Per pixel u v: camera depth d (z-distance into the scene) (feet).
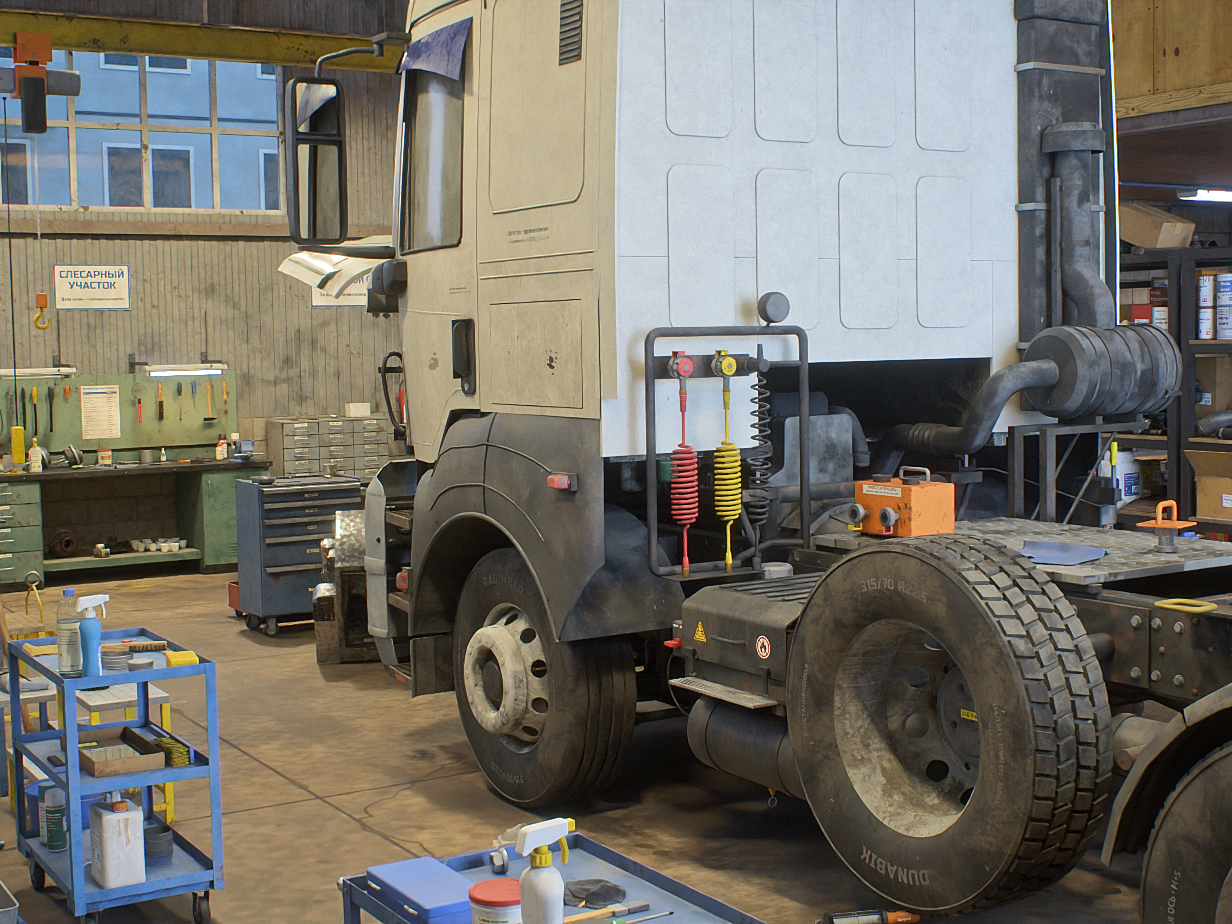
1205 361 29.487
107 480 44.073
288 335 46.552
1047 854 13.638
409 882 9.655
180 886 16.842
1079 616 16.217
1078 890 17.774
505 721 20.819
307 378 46.892
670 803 21.427
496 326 20.637
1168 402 21.562
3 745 22.202
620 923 9.239
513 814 21.059
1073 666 13.607
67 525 43.589
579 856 10.661
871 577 14.758
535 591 20.553
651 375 18.534
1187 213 44.762
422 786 22.455
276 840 20.118
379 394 48.090
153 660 17.521
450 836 20.172
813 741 15.599
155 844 17.699
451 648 23.348
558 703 20.178
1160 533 17.493
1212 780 11.786
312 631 34.622
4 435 42.488
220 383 45.423
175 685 29.366
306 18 46.364
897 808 15.046
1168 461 28.647
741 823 20.489
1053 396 20.935
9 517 40.568
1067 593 16.401
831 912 17.267
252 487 33.880
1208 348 27.812
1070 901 17.437
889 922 16.710
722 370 18.741
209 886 17.003
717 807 21.205
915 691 15.694
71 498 43.599
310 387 46.943
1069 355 20.673
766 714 17.275
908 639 15.421
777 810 21.018
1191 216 44.852
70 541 42.571
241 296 45.755
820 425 21.839
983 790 13.713
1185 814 11.998
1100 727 13.600
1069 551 17.481
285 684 29.304
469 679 21.584
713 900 9.527
